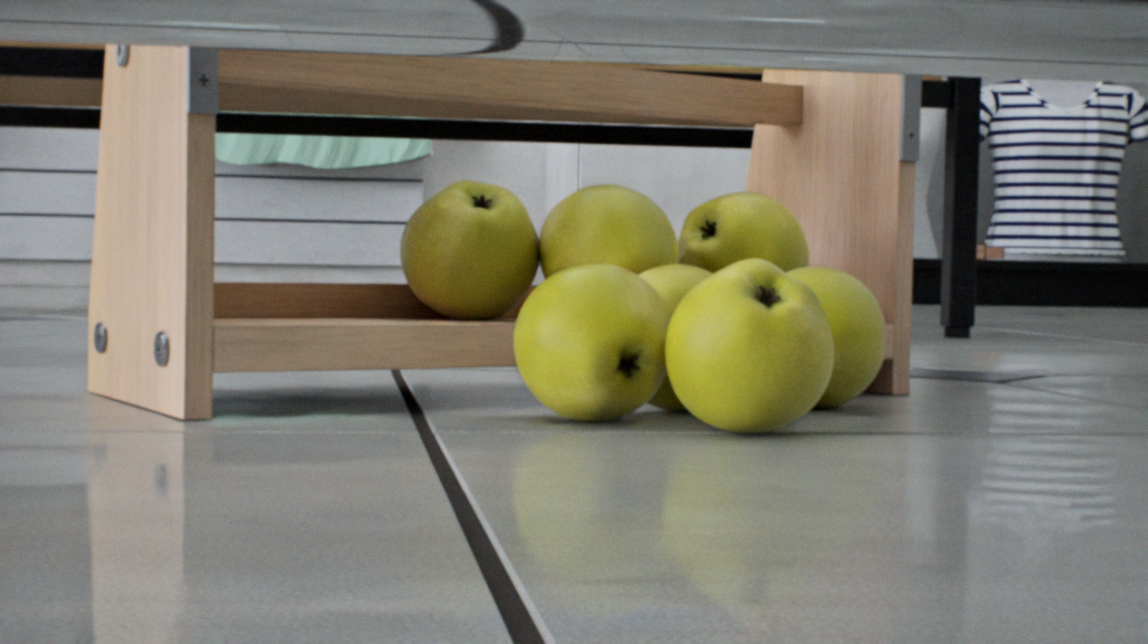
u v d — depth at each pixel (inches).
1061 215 142.79
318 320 31.92
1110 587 14.84
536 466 22.90
